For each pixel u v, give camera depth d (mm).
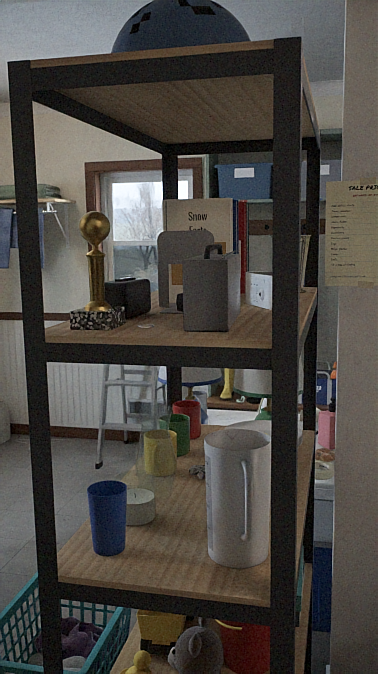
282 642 1014
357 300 1715
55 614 1107
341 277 1713
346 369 1752
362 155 1652
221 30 1009
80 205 4467
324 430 2307
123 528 1165
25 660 2228
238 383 2120
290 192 897
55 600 1102
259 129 1579
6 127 4501
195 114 1361
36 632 2318
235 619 1030
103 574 1096
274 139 890
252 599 1017
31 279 1013
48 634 1117
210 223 1415
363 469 1787
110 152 4354
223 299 1019
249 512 1042
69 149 4419
